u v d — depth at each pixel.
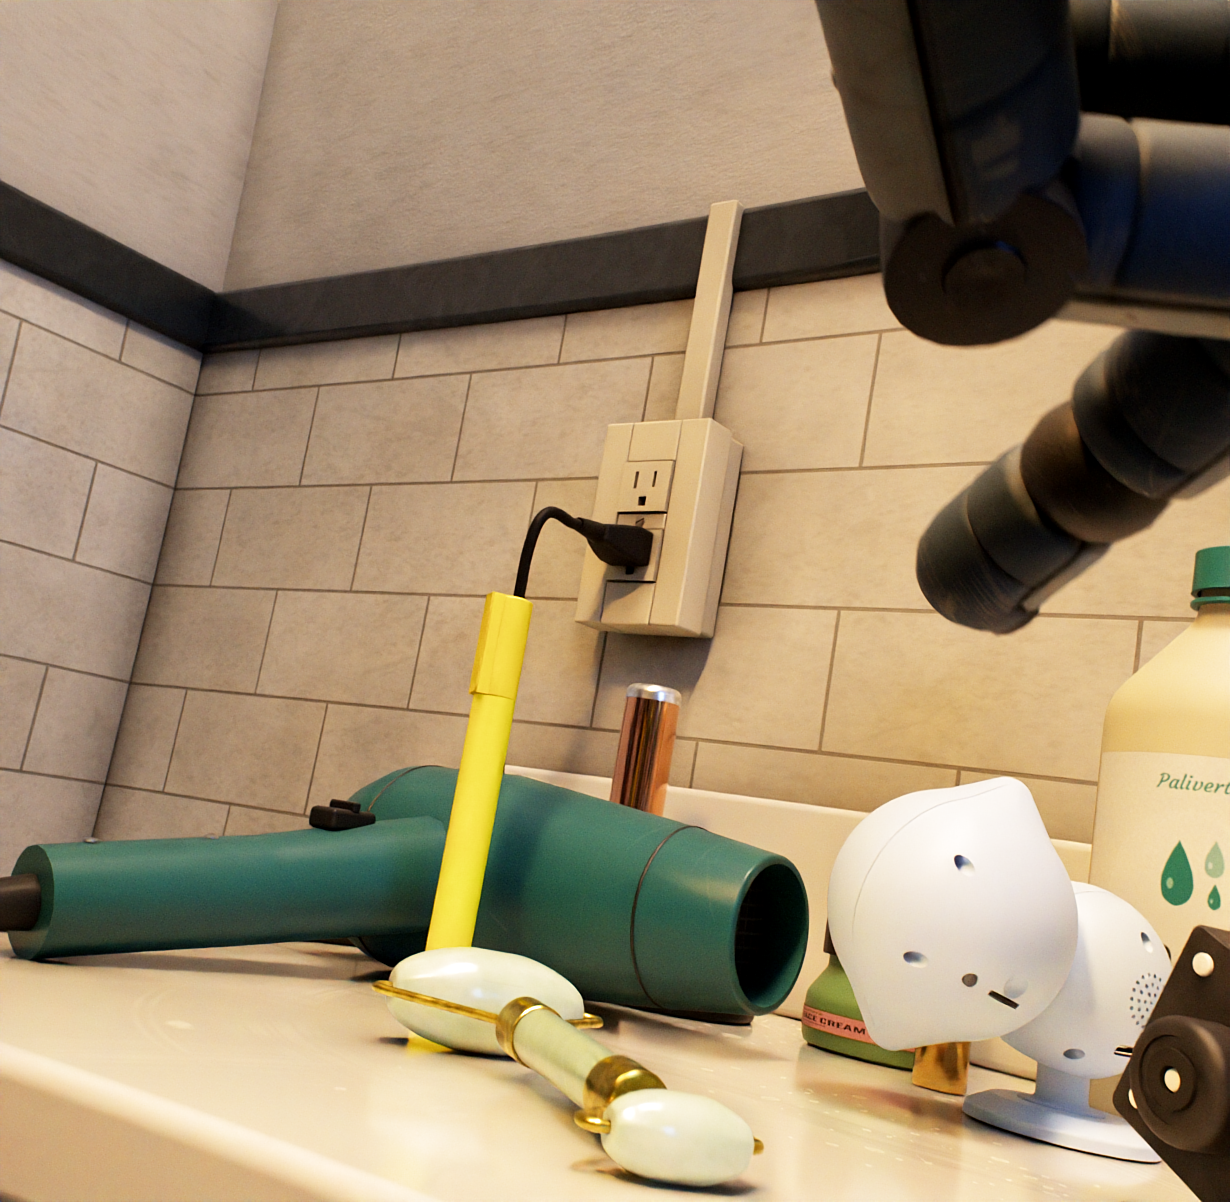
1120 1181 0.400
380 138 1.095
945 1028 0.427
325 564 1.008
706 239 0.850
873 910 0.425
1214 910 0.514
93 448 1.077
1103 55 0.143
